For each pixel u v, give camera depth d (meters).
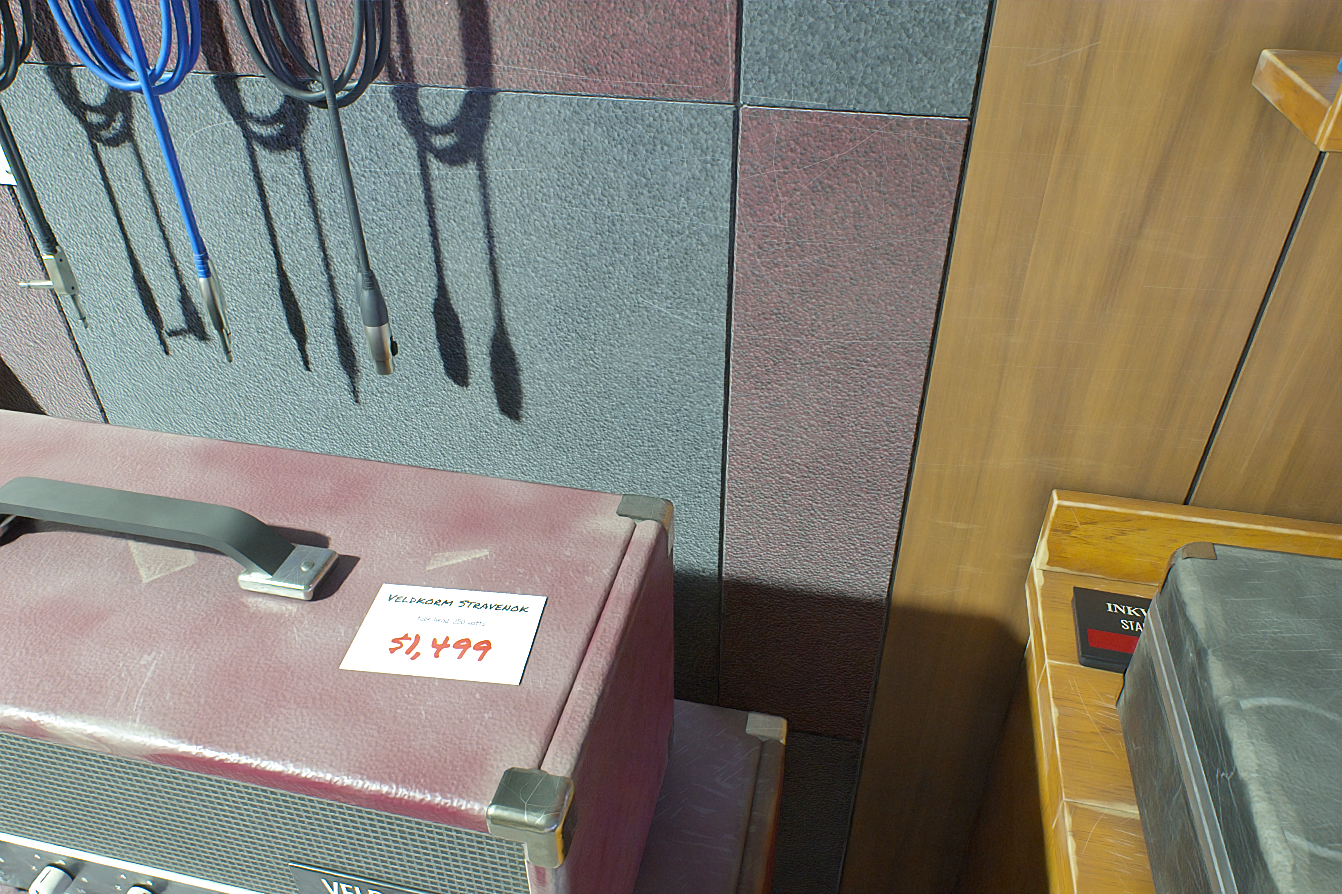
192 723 0.445
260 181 0.743
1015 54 0.577
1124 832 0.573
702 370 0.751
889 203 0.645
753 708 0.962
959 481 0.757
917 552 0.805
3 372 0.928
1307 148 0.571
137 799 0.496
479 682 0.464
